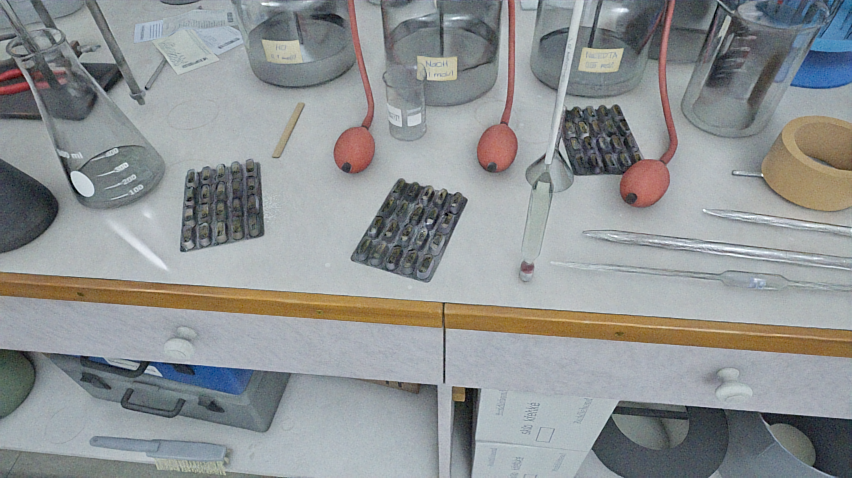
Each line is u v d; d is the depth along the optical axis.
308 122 0.704
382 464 1.108
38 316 0.636
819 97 0.706
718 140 0.654
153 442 1.085
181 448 1.081
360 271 0.537
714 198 0.589
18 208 0.558
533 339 0.560
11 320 0.651
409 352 0.609
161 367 1.000
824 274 0.517
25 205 0.564
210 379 0.984
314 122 0.703
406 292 0.518
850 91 0.712
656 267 0.529
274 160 0.655
